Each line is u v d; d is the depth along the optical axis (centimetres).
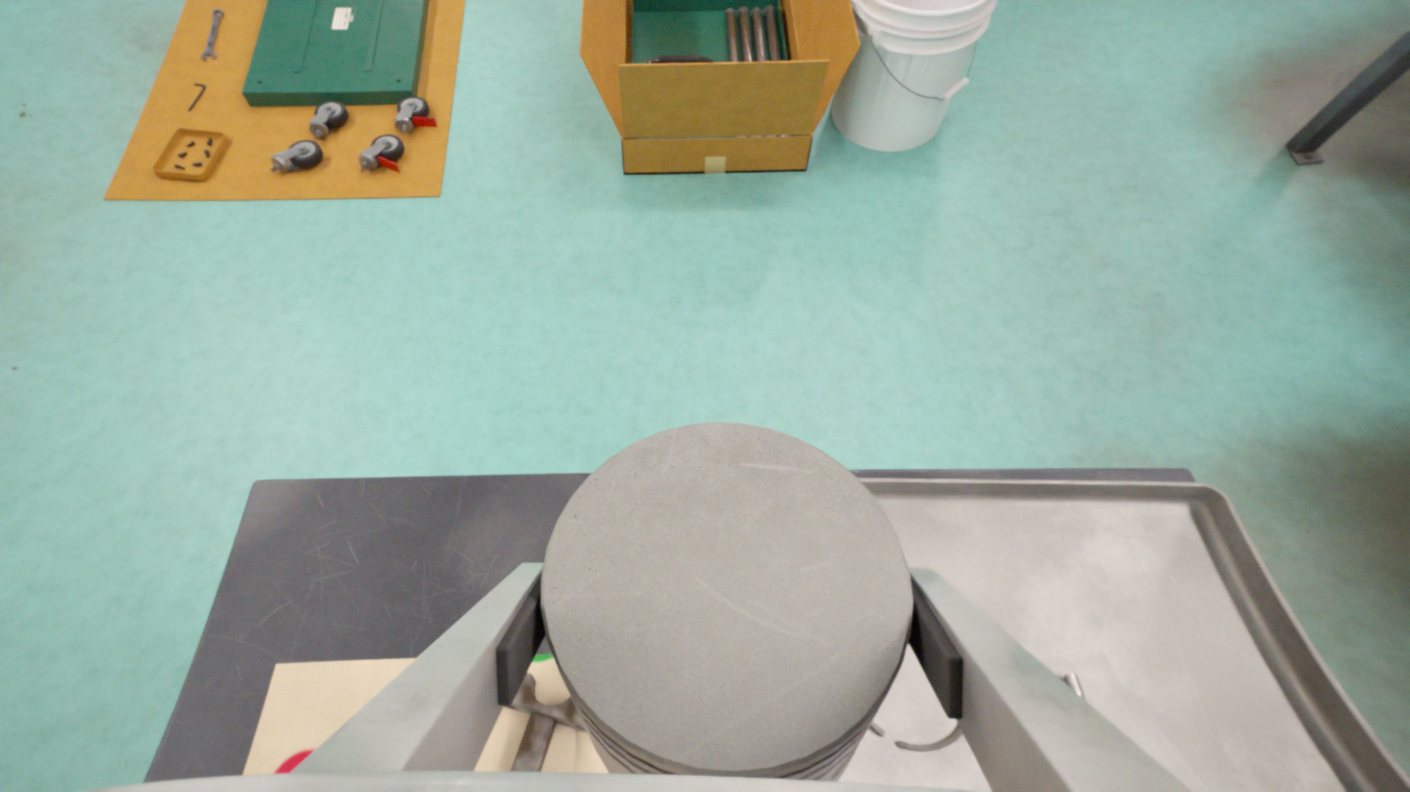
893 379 158.3
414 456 149.7
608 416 154.1
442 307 169.4
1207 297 168.4
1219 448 149.4
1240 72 205.4
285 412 155.4
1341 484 145.7
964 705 10.8
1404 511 143.4
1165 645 45.9
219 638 46.8
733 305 169.1
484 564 48.9
